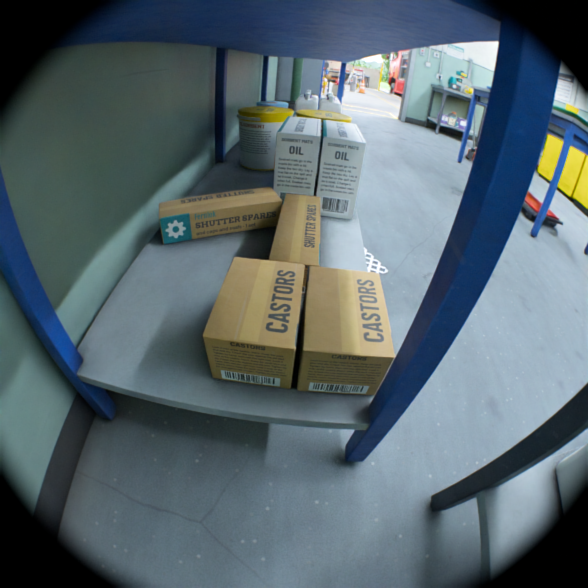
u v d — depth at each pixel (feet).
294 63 7.067
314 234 2.277
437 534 1.430
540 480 1.103
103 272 2.008
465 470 1.796
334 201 2.958
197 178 3.769
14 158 0.917
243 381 1.584
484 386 2.393
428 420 2.149
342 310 1.558
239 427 2.035
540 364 2.583
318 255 2.075
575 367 2.531
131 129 1.984
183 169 3.252
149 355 1.653
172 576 1.122
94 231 1.818
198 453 1.839
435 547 1.354
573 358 2.640
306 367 1.441
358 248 2.672
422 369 1.102
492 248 0.733
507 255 4.275
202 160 3.818
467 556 1.252
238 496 1.643
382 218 4.611
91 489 1.439
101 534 1.208
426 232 4.441
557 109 3.752
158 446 1.823
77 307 1.708
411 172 6.733
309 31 1.456
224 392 1.540
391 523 1.530
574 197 8.512
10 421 0.981
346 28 1.191
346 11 0.802
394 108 19.523
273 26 1.321
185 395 1.495
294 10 0.871
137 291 2.042
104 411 1.760
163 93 2.303
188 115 3.012
